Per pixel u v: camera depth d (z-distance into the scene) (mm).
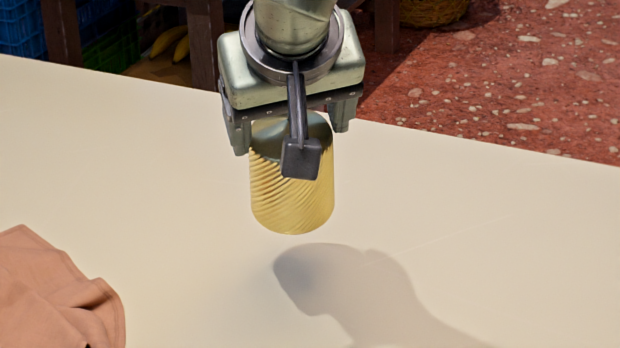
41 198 1162
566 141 2875
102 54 2980
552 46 3393
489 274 1013
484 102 3088
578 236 1060
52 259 1049
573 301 972
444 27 3537
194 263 1047
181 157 1226
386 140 1241
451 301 980
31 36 2686
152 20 3442
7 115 1334
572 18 3567
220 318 973
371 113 3054
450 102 3094
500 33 3492
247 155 1224
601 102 3054
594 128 2928
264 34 755
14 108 1350
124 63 3061
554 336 931
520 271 1014
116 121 1308
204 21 2395
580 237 1058
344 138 1248
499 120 2989
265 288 1009
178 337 952
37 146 1262
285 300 992
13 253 1043
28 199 1161
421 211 1110
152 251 1068
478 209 1109
